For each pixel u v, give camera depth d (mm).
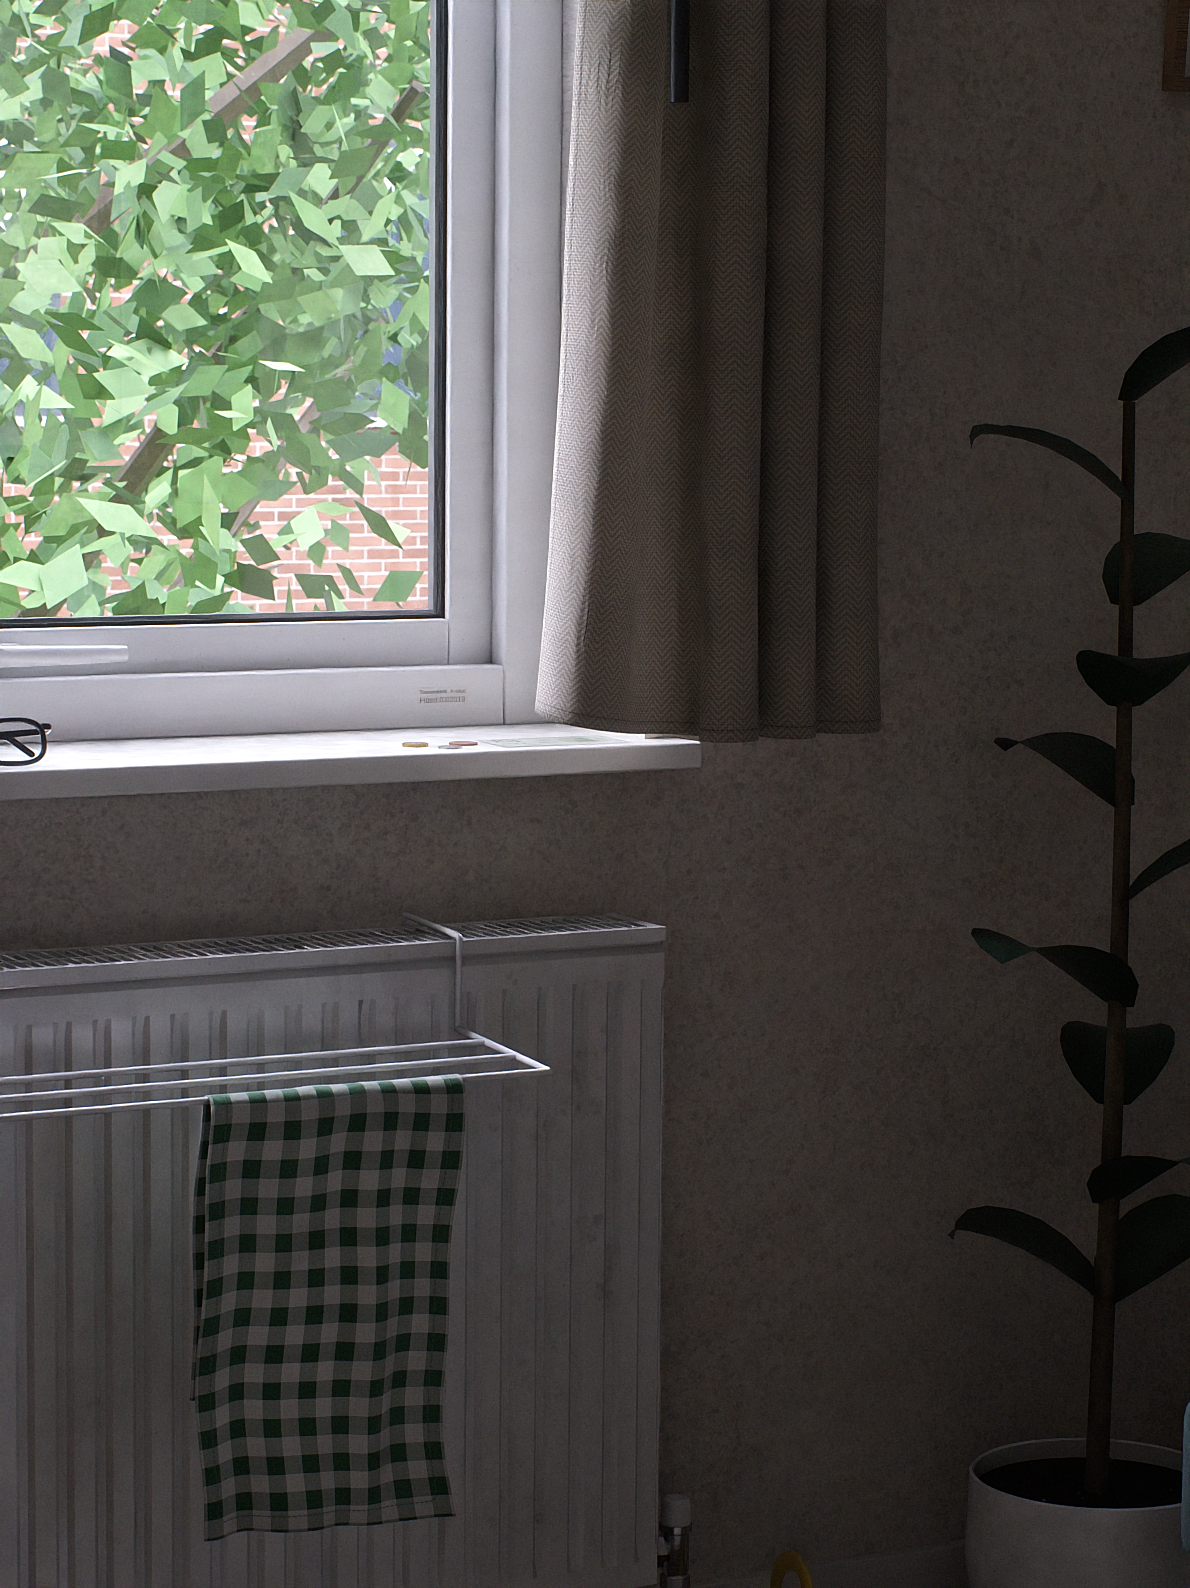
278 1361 2989
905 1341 3646
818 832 3542
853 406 3336
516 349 3535
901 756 3576
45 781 3137
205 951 3176
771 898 3525
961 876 3621
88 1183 3097
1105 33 3600
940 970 3621
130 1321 3126
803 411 3283
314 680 3474
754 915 3519
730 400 3238
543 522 3567
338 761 3258
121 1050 3098
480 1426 3289
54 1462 3108
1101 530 3655
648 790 3453
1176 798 3729
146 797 3227
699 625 3331
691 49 3296
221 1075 3146
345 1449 3025
